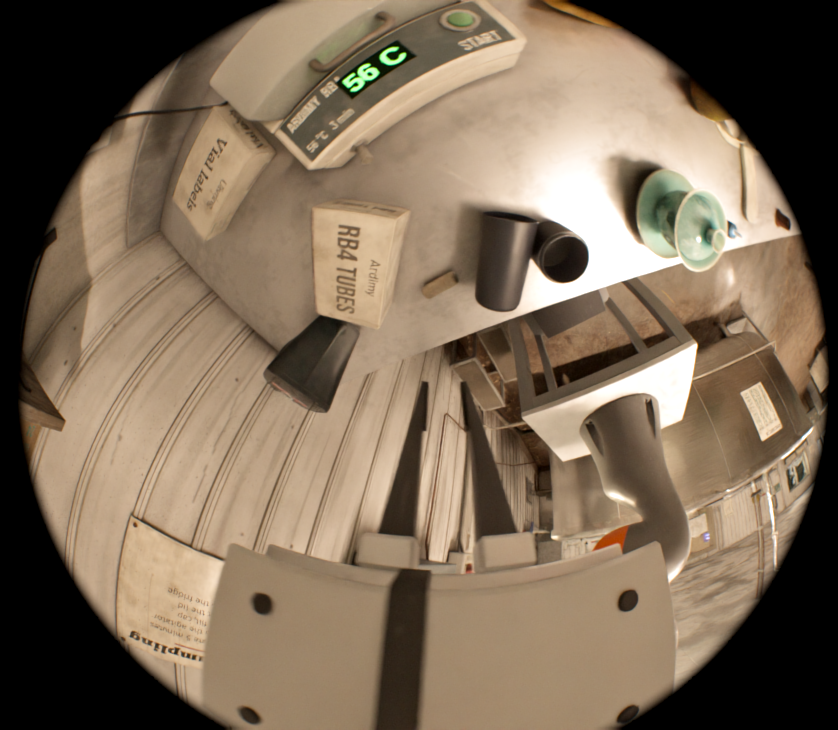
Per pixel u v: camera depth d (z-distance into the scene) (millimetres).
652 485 283
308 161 128
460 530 872
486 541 58
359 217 178
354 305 260
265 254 277
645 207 135
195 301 316
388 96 85
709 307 745
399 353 404
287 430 450
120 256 147
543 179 164
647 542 225
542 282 259
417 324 349
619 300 1011
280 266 293
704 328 866
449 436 1043
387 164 180
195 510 232
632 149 95
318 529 420
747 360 417
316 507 444
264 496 357
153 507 166
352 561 455
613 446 391
